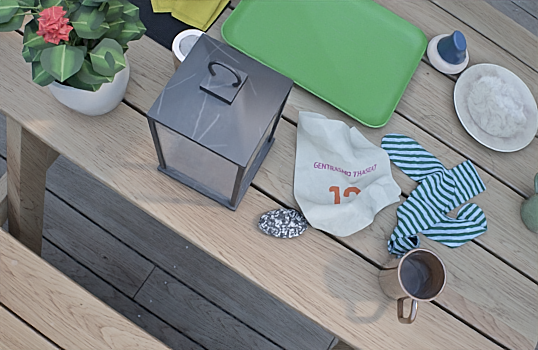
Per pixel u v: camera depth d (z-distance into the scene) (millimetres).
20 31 837
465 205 855
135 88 829
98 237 1456
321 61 897
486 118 916
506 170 894
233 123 563
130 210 1497
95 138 791
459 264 821
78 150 780
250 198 801
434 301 801
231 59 594
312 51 901
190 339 1420
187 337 1420
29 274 979
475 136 884
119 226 1476
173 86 583
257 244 779
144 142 802
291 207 808
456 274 815
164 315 1417
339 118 872
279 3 924
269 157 828
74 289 985
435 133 894
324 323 756
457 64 907
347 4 948
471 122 895
